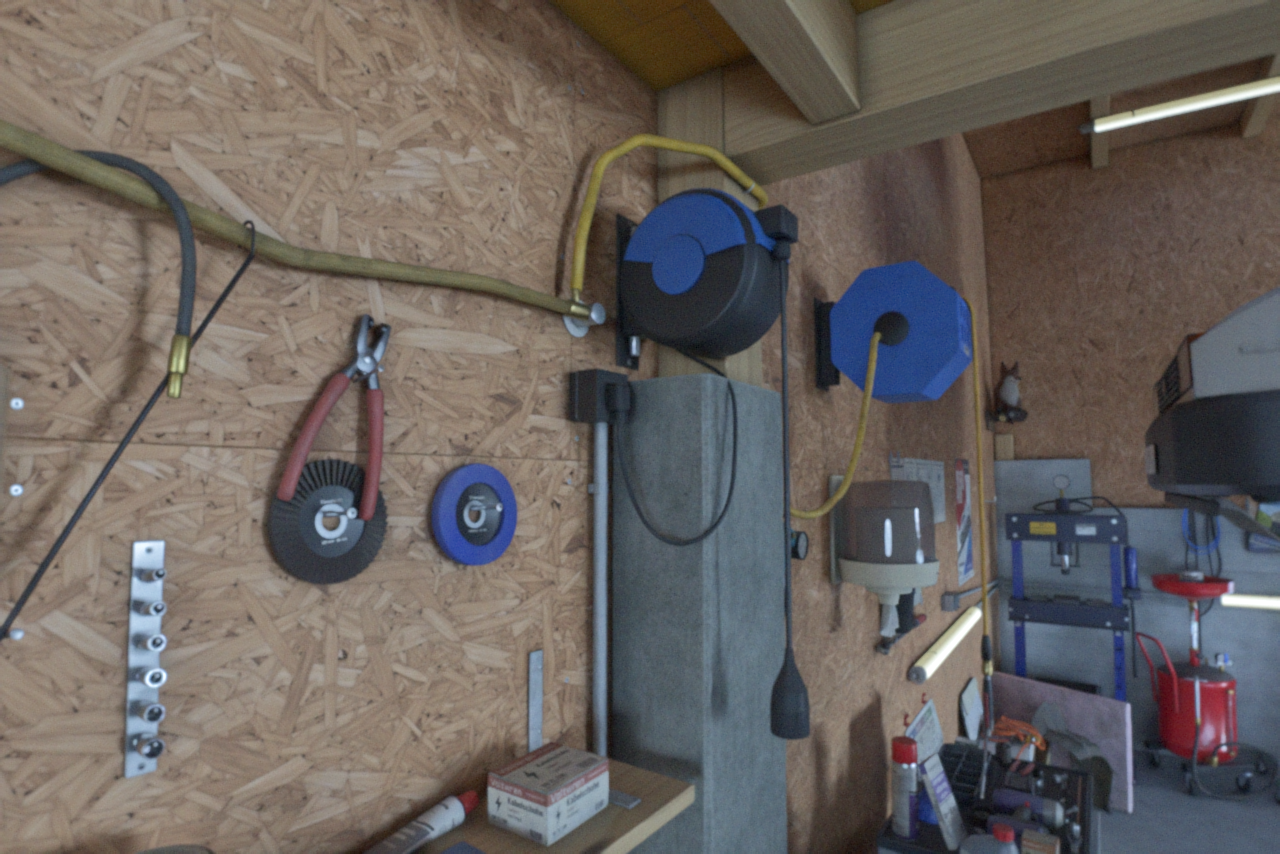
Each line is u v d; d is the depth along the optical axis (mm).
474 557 785
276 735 605
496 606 839
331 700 652
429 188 785
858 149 1093
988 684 1612
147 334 538
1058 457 4779
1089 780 1862
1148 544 4344
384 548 712
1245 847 3064
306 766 627
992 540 4687
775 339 1618
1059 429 4788
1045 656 4647
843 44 933
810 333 1821
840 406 2001
